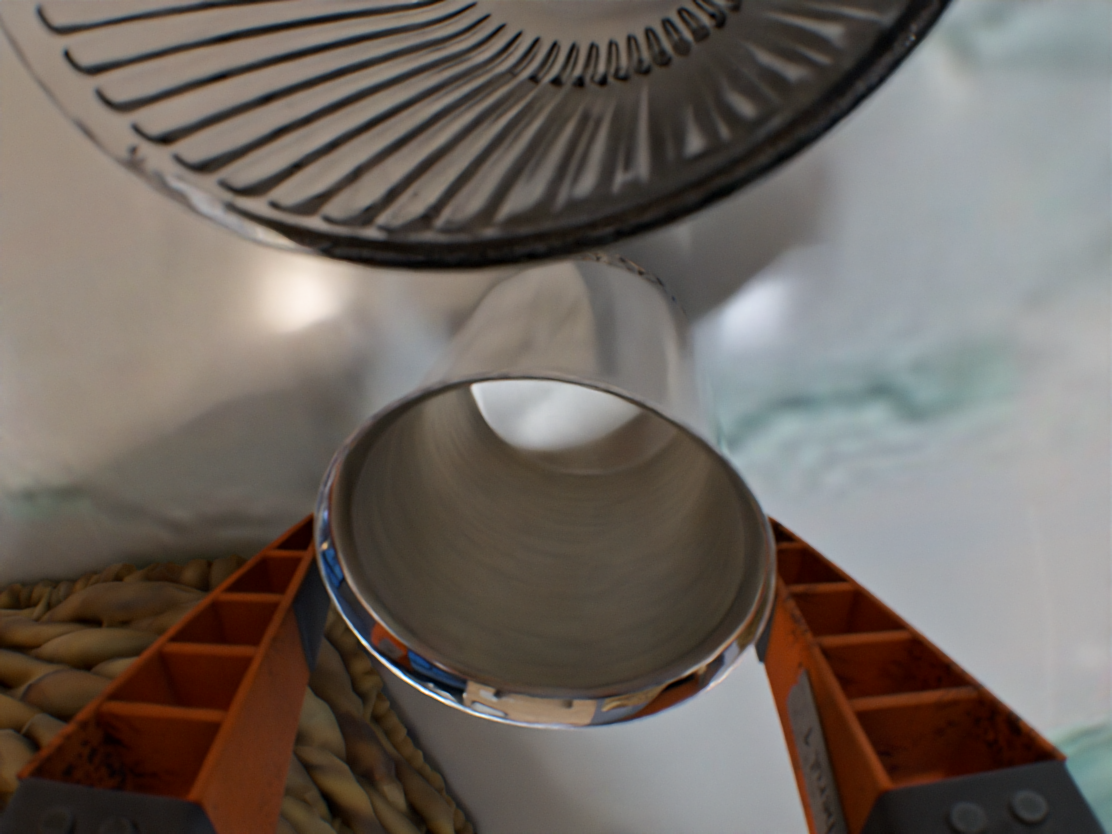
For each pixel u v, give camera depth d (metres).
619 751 0.272
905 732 0.093
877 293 0.174
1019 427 0.186
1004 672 0.232
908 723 0.092
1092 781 0.259
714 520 0.144
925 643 0.101
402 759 0.256
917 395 0.186
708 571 0.139
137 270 0.194
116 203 0.185
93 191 0.183
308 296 0.193
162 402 0.216
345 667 0.238
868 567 0.215
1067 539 0.202
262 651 0.101
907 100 0.151
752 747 0.263
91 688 0.186
